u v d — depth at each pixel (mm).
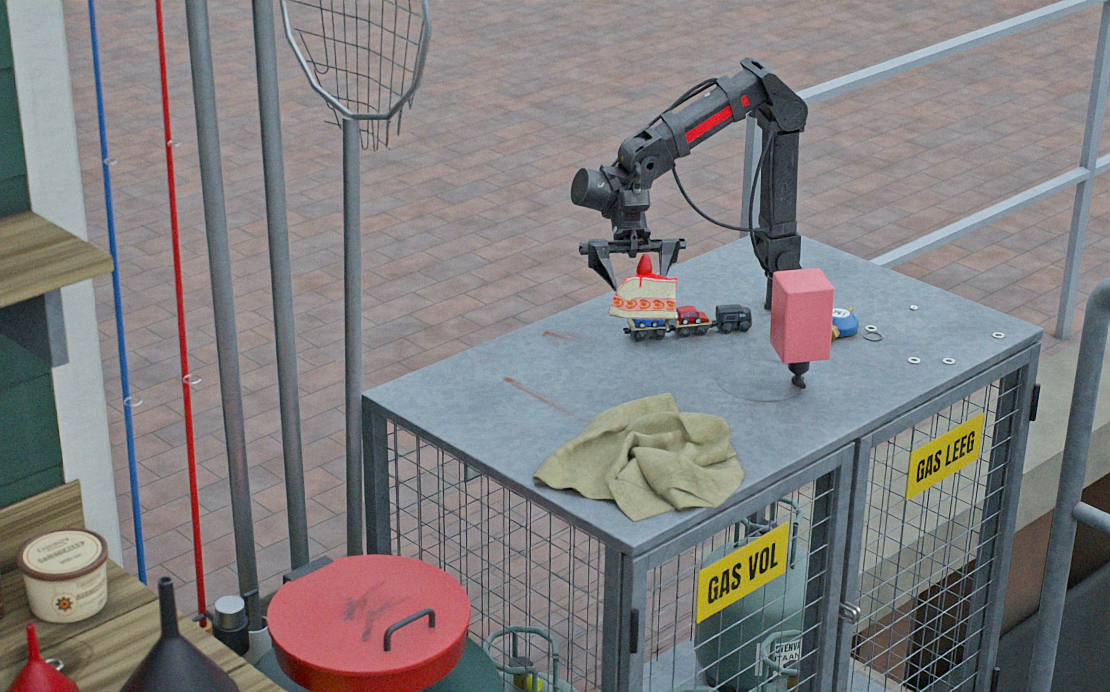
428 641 2594
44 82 2382
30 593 2484
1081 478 3263
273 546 4320
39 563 2473
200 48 2491
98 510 2674
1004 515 3357
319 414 4875
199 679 2288
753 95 3038
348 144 2720
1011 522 3368
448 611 2658
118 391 4971
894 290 3334
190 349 5193
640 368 3055
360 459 2949
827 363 3080
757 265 3421
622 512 2664
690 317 3146
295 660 2563
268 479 4583
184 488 4541
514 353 3097
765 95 3046
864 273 3396
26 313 2348
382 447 3003
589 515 2655
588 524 2643
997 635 3485
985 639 3481
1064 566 3342
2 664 2412
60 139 2426
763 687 3352
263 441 4747
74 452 2610
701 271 3394
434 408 2927
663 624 4068
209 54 2503
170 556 4277
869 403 2961
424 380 3008
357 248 2793
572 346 3122
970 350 3129
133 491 2646
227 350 2694
